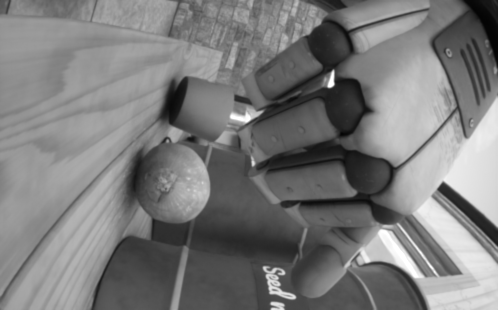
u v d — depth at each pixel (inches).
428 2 2.49
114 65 5.06
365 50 2.36
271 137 3.26
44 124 3.02
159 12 85.76
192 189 8.71
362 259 41.97
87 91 4.20
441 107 2.34
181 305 6.98
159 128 11.72
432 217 58.76
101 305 6.07
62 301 4.05
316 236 17.06
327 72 2.71
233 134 73.48
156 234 16.37
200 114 11.51
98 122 5.11
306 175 3.09
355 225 3.31
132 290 6.85
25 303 2.56
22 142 2.53
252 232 16.59
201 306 7.14
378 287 9.32
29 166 2.80
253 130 3.46
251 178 3.86
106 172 6.40
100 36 3.94
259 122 3.41
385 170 2.46
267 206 17.00
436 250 44.64
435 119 2.35
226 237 16.49
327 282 3.53
